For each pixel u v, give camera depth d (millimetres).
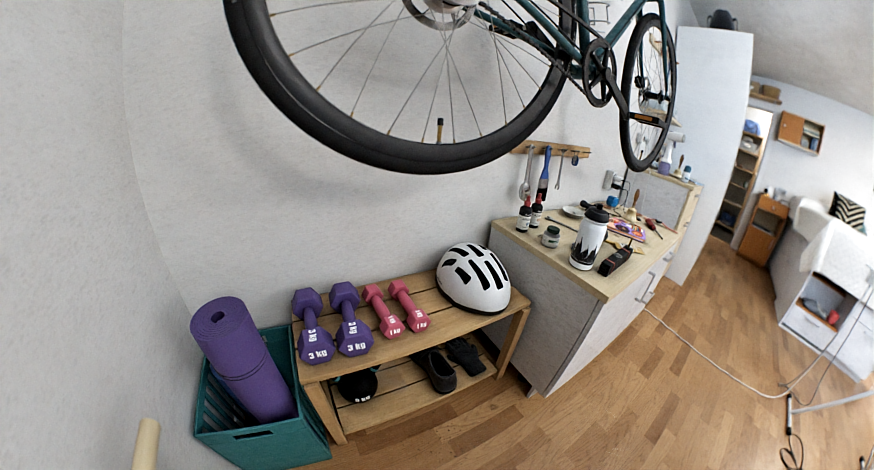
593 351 814
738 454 381
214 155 450
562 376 717
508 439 699
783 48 740
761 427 416
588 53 442
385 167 399
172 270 479
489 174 852
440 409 808
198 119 399
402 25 520
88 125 190
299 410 465
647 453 554
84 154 190
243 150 481
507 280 731
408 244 817
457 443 690
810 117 954
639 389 816
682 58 1175
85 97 168
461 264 722
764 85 1373
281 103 283
